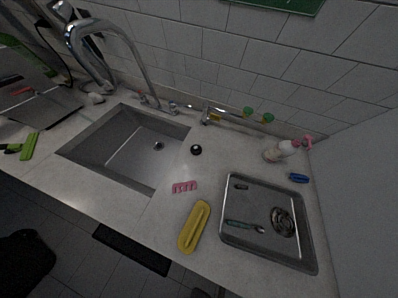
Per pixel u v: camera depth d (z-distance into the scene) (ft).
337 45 0.758
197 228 0.939
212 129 1.691
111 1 1.018
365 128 1.075
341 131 1.276
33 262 2.339
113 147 2.041
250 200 1.176
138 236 0.948
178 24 0.982
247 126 1.760
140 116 2.092
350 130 1.192
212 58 1.119
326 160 1.324
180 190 1.145
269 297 0.826
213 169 1.339
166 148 2.269
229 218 1.070
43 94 1.221
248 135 1.689
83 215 3.162
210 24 0.904
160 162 2.093
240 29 0.865
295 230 1.036
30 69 1.152
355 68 0.819
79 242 2.857
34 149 1.280
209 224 1.038
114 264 2.702
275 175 1.368
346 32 0.701
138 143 2.275
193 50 1.120
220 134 1.651
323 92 1.021
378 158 0.923
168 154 2.199
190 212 1.076
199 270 0.870
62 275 2.539
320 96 1.057
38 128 1.340
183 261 0.889
